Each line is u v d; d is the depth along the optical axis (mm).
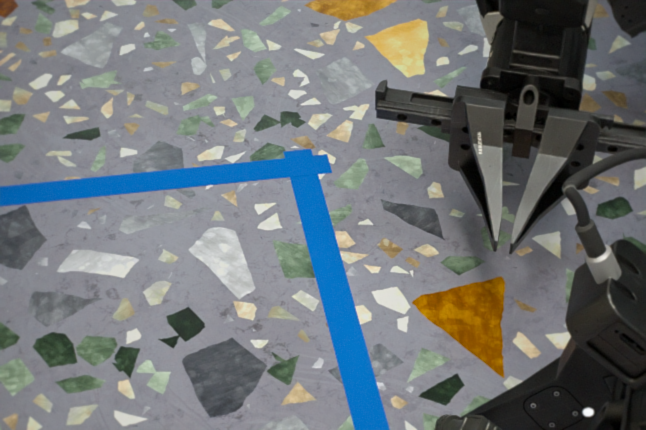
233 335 779
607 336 551
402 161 890
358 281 812
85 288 803
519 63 773
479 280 814
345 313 793
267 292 804
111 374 756
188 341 775
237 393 749
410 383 756
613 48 985
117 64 958
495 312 796
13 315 786
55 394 745
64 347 770
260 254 826
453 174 882
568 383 656
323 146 900
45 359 763
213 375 757
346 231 842
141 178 873
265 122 916
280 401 745
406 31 994
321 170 882
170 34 985
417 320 790
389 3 1019
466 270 820
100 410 738
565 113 748
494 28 822
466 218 853
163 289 804
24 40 976
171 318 787
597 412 664
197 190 866
